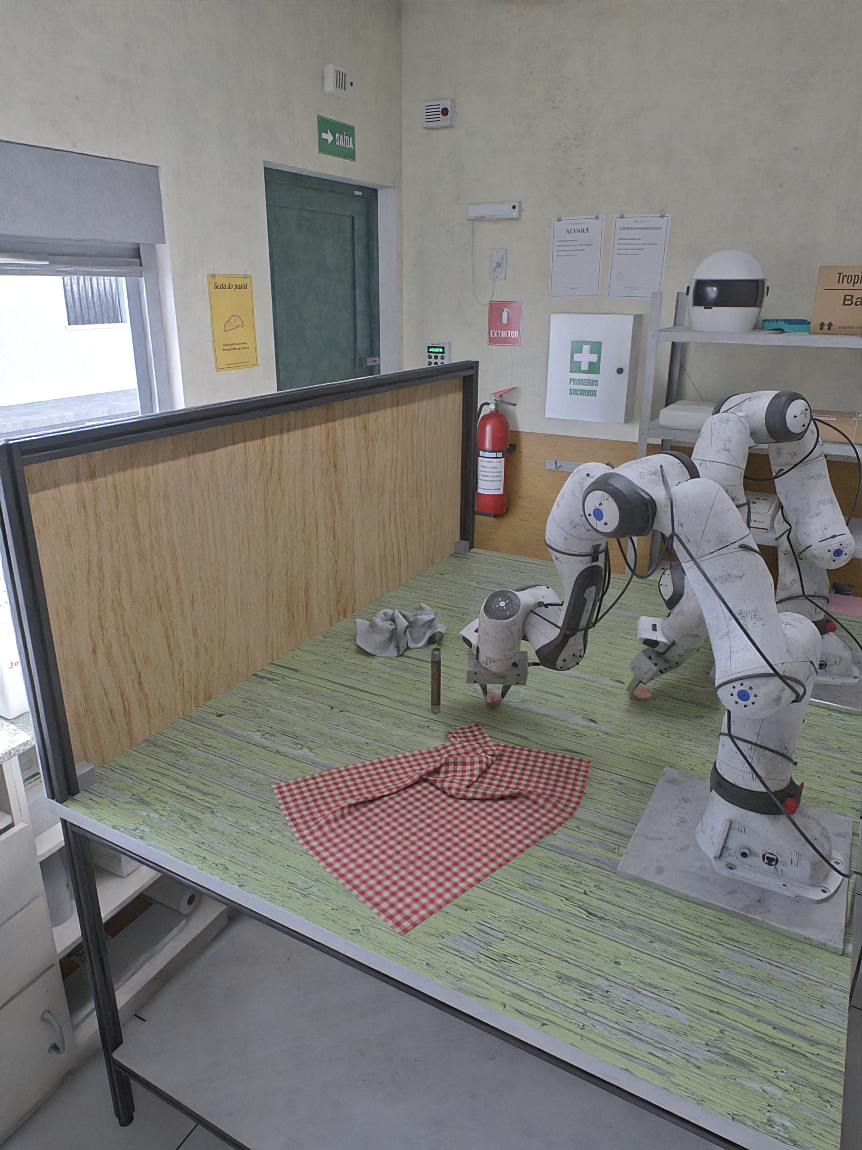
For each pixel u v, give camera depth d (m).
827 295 2.383
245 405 1.650
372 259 3.356
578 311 3.093
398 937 1.126
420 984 1.073
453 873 1.247
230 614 1.779
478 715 1.709
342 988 1.780
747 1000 1.029
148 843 1.313
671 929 1.143
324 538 2.051
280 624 1.948
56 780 1.392
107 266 2.142
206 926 2.123
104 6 1.967
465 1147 1.453
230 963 1.844
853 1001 2.019
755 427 1.631
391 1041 1.656
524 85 2.942
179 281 2.323
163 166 2.205
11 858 1.520
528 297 3.172
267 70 2.497
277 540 1.882
